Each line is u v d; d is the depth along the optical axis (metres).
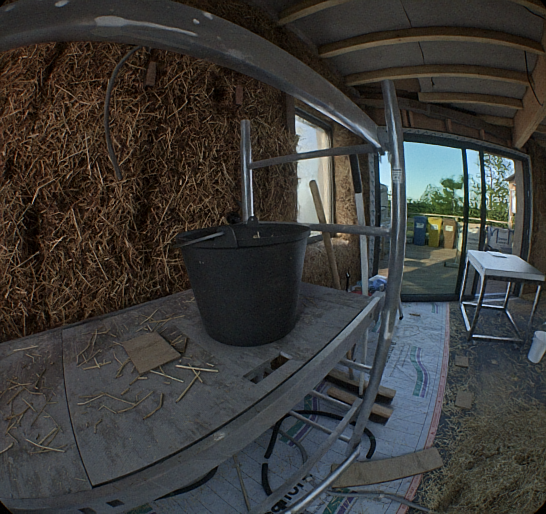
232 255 0.393
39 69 0.277
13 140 0.310
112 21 0.080
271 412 0.307
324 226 0.780
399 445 0.839
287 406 0.341
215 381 0.359
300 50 1.403
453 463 0.557
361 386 1.078
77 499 0.066
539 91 0.576
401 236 0.602
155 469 0.166
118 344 0.440
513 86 0.925
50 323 0.532
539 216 1.788
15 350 0.284
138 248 0.775
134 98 0.704
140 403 0.280
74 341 0.413
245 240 0.380
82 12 0.053
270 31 1.146
